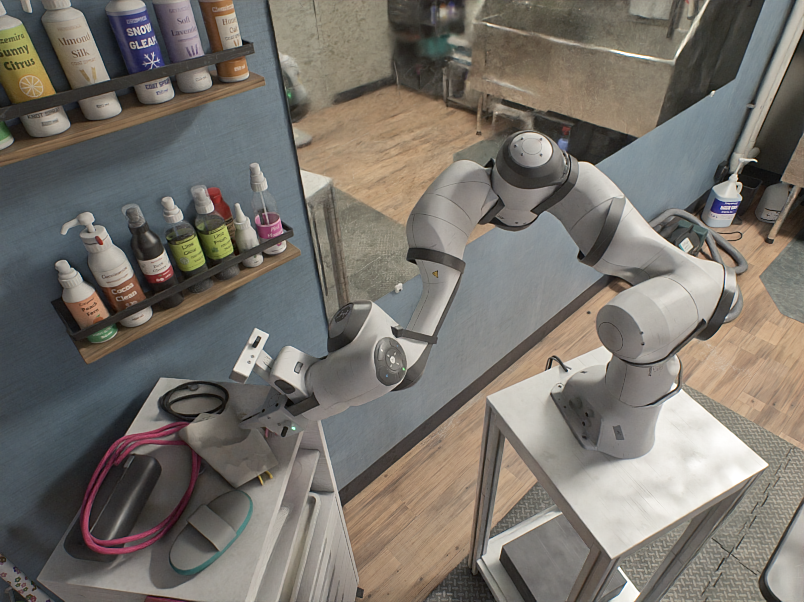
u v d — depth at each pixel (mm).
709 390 2274
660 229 3032
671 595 1662
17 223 789
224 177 986
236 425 947
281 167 1062
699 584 1683
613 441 999
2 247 790
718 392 2264
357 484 1947
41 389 938
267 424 844
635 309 774
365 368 728
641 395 909
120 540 766
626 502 946
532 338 2461
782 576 886
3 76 637
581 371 1093
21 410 932
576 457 1019
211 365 1186
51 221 819
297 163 1084
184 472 908
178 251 907
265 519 838
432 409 2091
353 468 1875
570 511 958
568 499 955
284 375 777
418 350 867
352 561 1553
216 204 966
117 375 1031
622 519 923
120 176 858
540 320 2432
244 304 1167
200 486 887
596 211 857
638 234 832
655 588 1410
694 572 1711
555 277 2310
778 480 1939
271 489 877
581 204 871
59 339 917
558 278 2339
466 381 2188
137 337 908
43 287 858
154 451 943
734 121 3025
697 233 2853
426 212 869
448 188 880
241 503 829
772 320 2578
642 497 952
